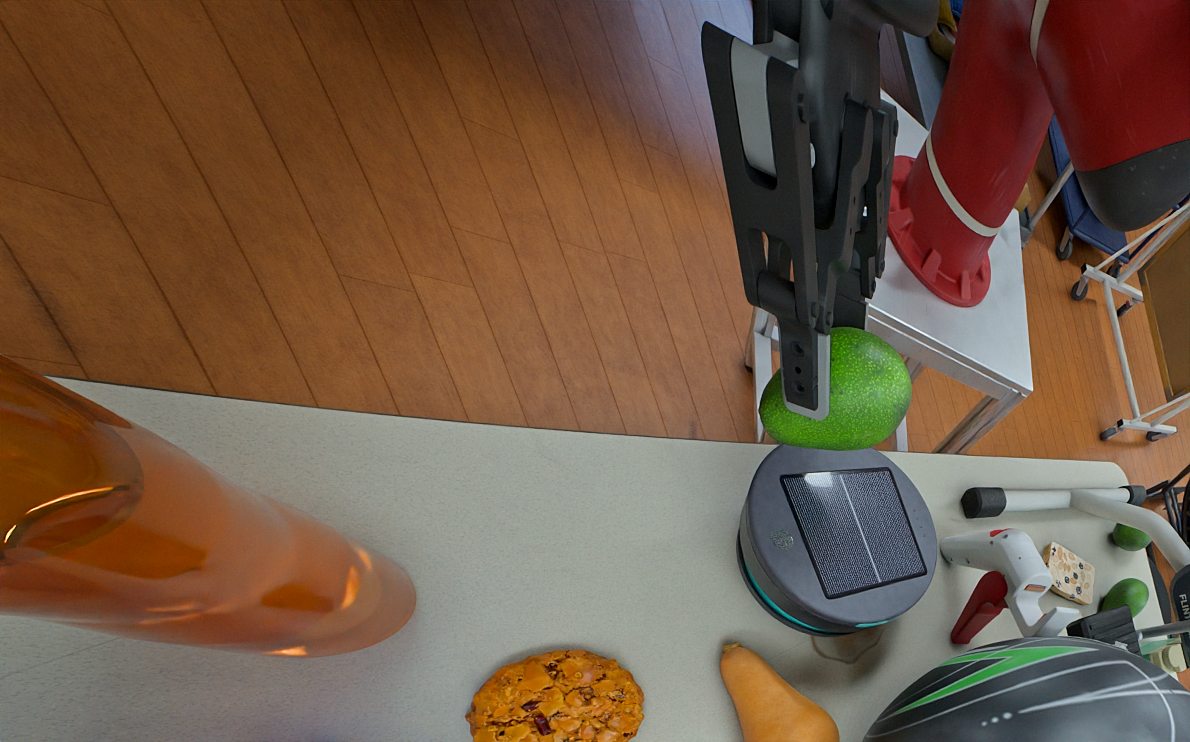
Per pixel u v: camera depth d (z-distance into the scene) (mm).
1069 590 570
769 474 287
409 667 246
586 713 269
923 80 1373
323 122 766
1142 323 2384
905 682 425
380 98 805
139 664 207
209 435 224
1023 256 1825
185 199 684
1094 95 401
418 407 768
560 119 945
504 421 826
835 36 140
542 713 259
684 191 1066
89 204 648
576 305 913
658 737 304
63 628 201
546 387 867
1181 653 595
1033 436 1727
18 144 633
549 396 867
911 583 342
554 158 929
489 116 881
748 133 129
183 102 700
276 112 742
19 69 645
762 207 141
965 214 596
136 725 205
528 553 278
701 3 1154
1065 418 1868
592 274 936
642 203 1010
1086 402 1977
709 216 1092
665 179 1045
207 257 684
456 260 823
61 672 199
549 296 890
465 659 257
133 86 682
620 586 303
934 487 476
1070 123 429
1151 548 2084
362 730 235
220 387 670
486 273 842
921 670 437
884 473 340
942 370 719
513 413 834
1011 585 371
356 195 770
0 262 612
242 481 226
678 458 333
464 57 876
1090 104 406
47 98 649
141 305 651
